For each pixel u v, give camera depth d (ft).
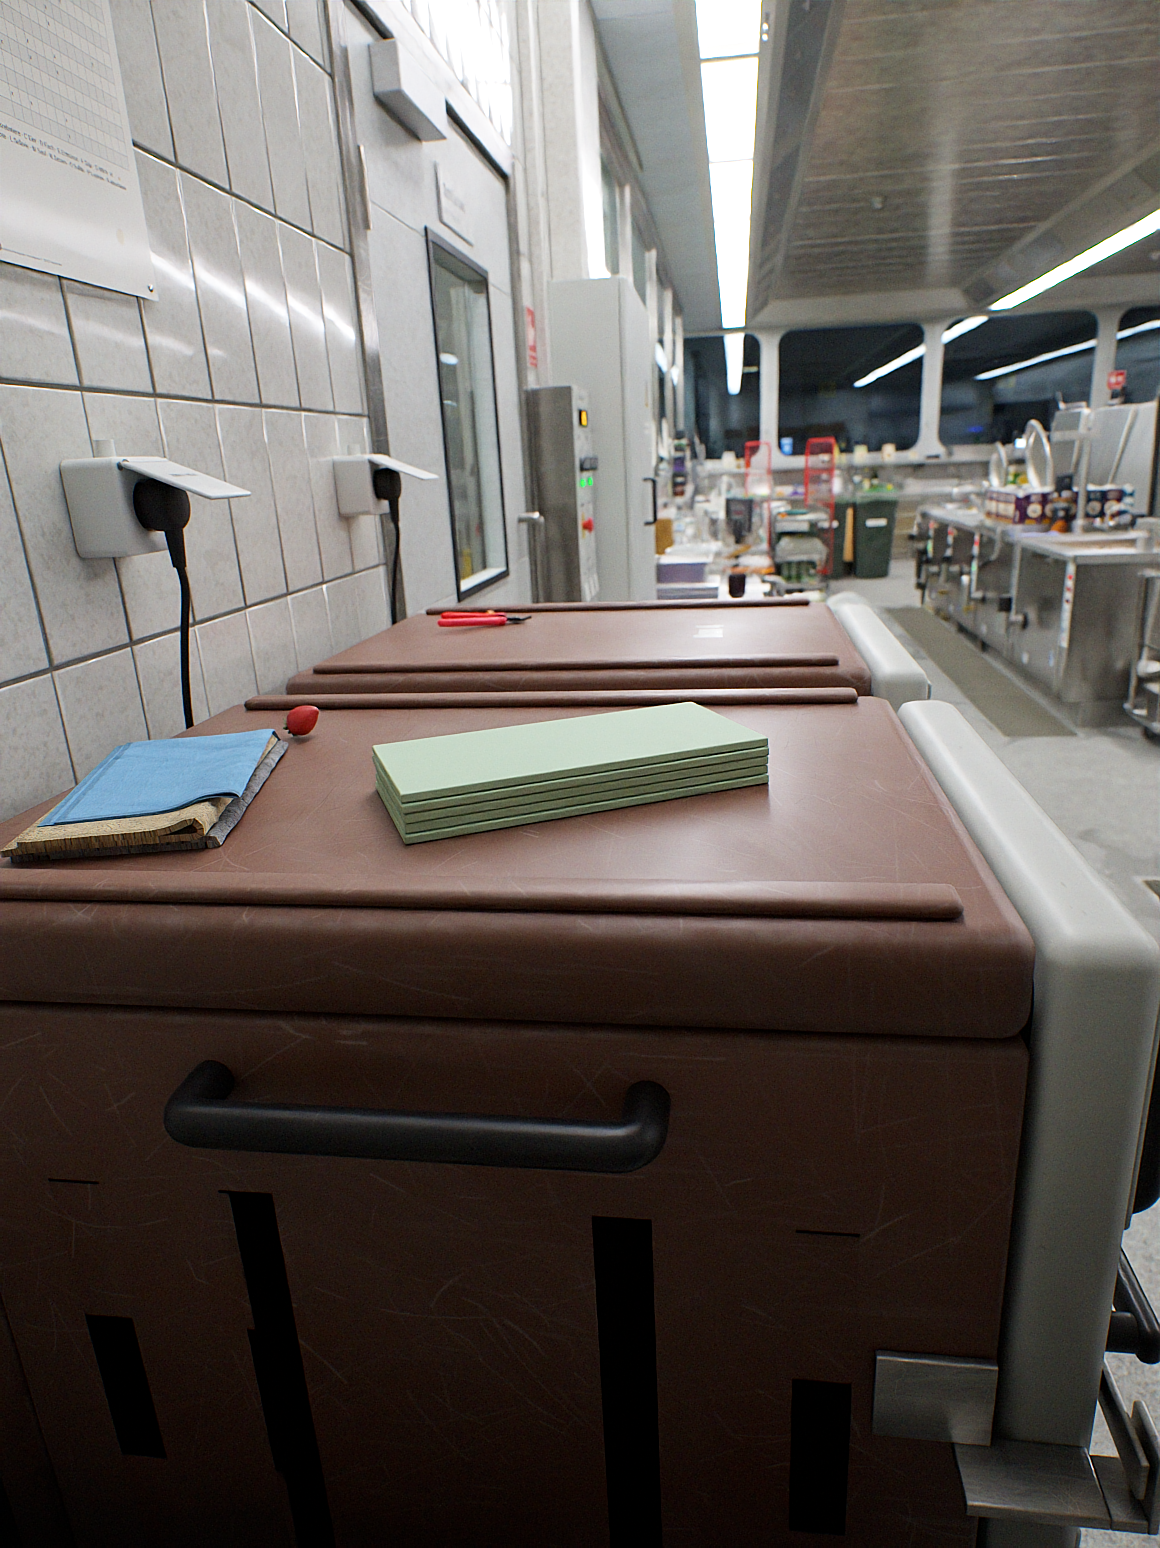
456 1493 1.844
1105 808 13.236
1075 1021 1.363
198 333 3.090
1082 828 12.601
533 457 8.212
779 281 36.138
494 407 6.977
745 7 11.648
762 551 21.330
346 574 4.272
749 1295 1.596
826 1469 1.692
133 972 1.567
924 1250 1.519
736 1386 1.661
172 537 2.574
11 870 1.662
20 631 2.321
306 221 3.867
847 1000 1.401
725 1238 1.566
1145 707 16.133
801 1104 1.467
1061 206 26.529
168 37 2.927
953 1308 1.546
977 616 22.701
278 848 1.782
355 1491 1.883
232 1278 1.750
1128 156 22.069
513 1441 1.779
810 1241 1.544
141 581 2.794
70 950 1.571
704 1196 1.546
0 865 1.766
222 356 3.235
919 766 2.066
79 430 2.531
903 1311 1.561
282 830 1.871
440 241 5.649
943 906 1.383
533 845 1.738
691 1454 1.726
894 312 40.883
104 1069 1.639
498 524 7.235
